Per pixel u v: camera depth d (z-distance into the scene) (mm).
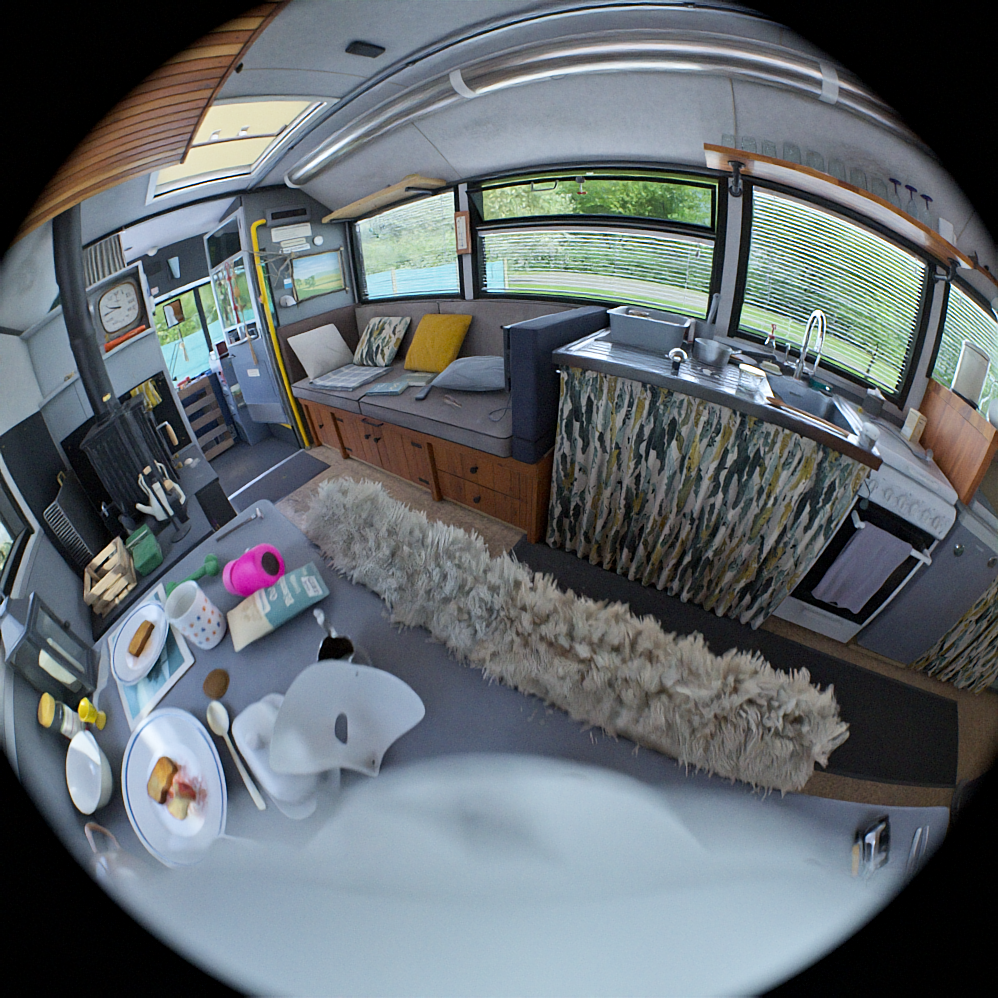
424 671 406
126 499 771
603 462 1174
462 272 1689
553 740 331
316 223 1652
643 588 1351
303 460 2278
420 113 730
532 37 303
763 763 231
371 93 562
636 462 1073
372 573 509
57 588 352
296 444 2423
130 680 288
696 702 286
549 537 1529
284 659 404
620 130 722
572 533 1445
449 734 340
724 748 262
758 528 899
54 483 502
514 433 1209
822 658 933
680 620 1211
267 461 2327
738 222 824
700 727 285
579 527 1431
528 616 380
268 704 311
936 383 510
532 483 1354
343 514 538
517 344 987
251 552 443
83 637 389
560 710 362
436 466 1696
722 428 830
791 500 784
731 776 246
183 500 898
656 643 367
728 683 291
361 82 464
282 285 1713
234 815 206
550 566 1475
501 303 1604
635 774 286
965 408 340
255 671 381
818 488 713
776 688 265
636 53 278
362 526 538
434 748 326
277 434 2615
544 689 388
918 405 658
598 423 1052
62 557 440
